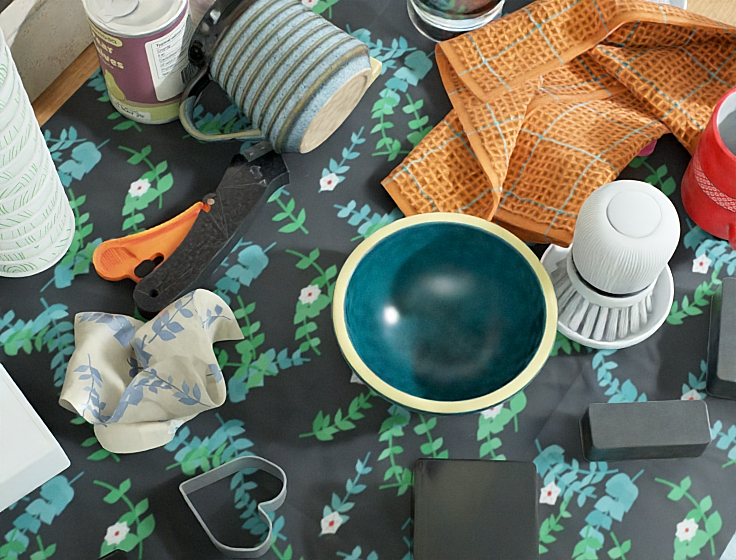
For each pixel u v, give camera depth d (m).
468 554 0.801
